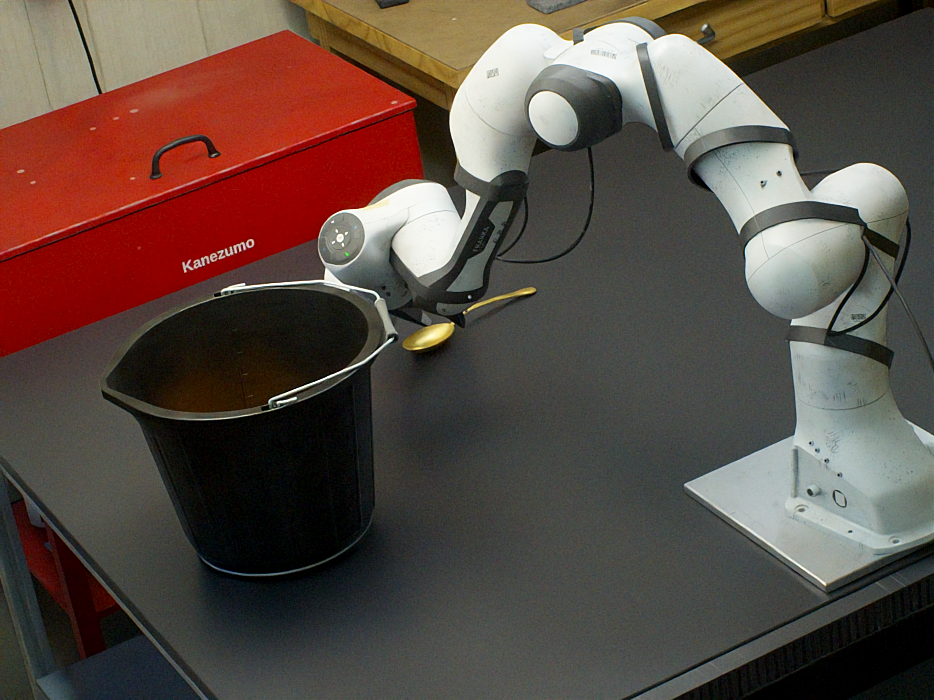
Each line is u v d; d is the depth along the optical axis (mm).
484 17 4185
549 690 2801
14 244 3750
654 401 3318
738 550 2985
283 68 4200
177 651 2980
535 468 3217
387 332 3025
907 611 2892
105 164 3961
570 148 2922
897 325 3394
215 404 3213
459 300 3201
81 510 3298
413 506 3182
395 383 3467
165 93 4184
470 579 3018
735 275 3591
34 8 4334
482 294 3226
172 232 3869
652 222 3779
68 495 3337
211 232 3903
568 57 2926
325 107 4026
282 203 3948
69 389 3598
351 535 3086
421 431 3342
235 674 2921
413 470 3258
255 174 3906
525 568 3021
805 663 2844
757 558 2964
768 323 3454
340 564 3091
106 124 4105
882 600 2870
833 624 2841
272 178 3924
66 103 4425
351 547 3101
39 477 3391
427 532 3124
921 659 3581
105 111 4155
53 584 4151
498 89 3007
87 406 3545
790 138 2863
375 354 2982
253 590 3070
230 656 2954
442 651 2898
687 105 2854
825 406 2934
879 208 2871
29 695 4262
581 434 3273
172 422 2926
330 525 3050
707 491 3082
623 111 2909
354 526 3085
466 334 3560
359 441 3041
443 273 3178
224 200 3895
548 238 3785
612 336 3489
